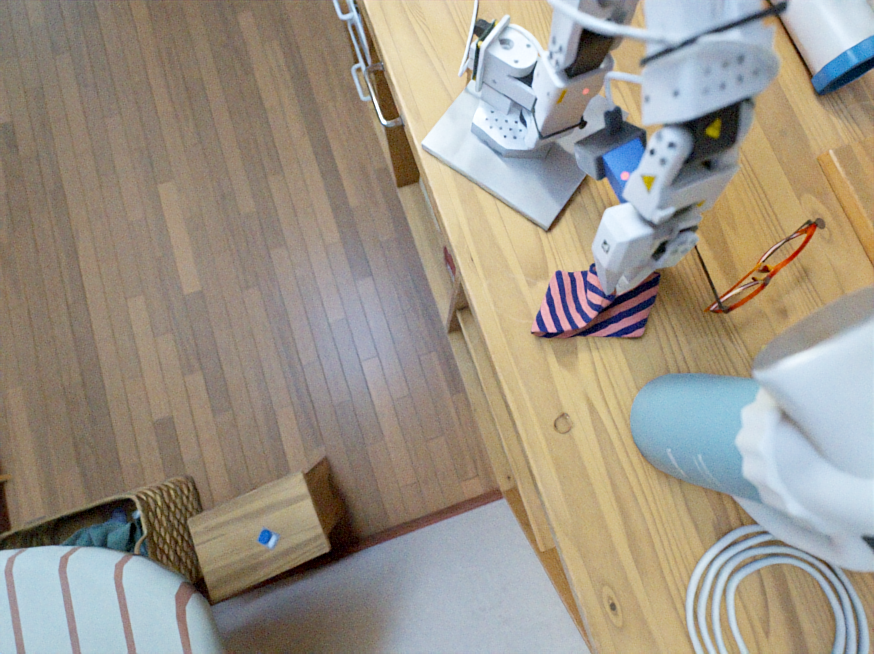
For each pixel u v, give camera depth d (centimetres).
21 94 136.4
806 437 19.7
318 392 121.8
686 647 32.6
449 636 60.8
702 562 33.2
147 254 128.0
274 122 136.0
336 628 73.8
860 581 33.6
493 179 38.0
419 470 118.6
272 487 91.6
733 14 17.4
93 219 129.6
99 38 140.2
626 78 24.3
